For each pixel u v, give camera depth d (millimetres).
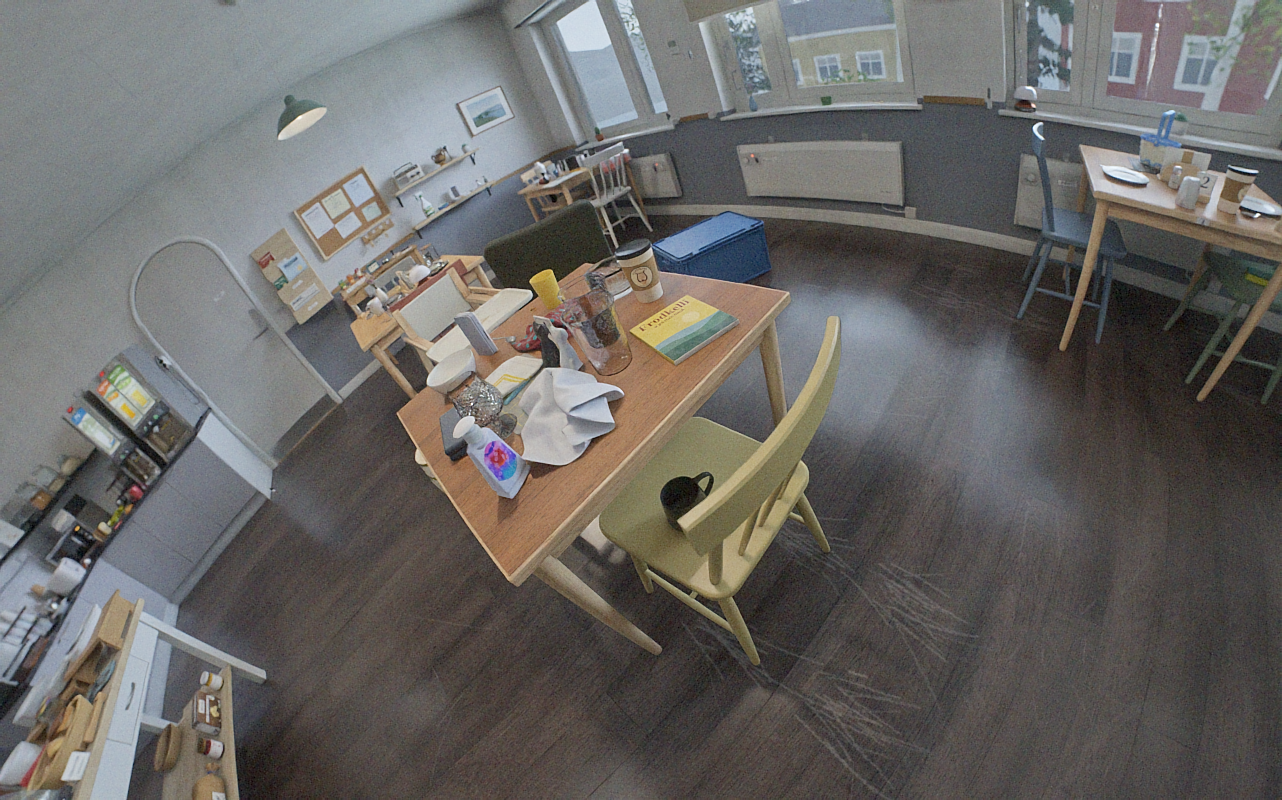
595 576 1367
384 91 2606
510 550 617
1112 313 1322
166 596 1935
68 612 1033
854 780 718
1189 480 754
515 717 1069
